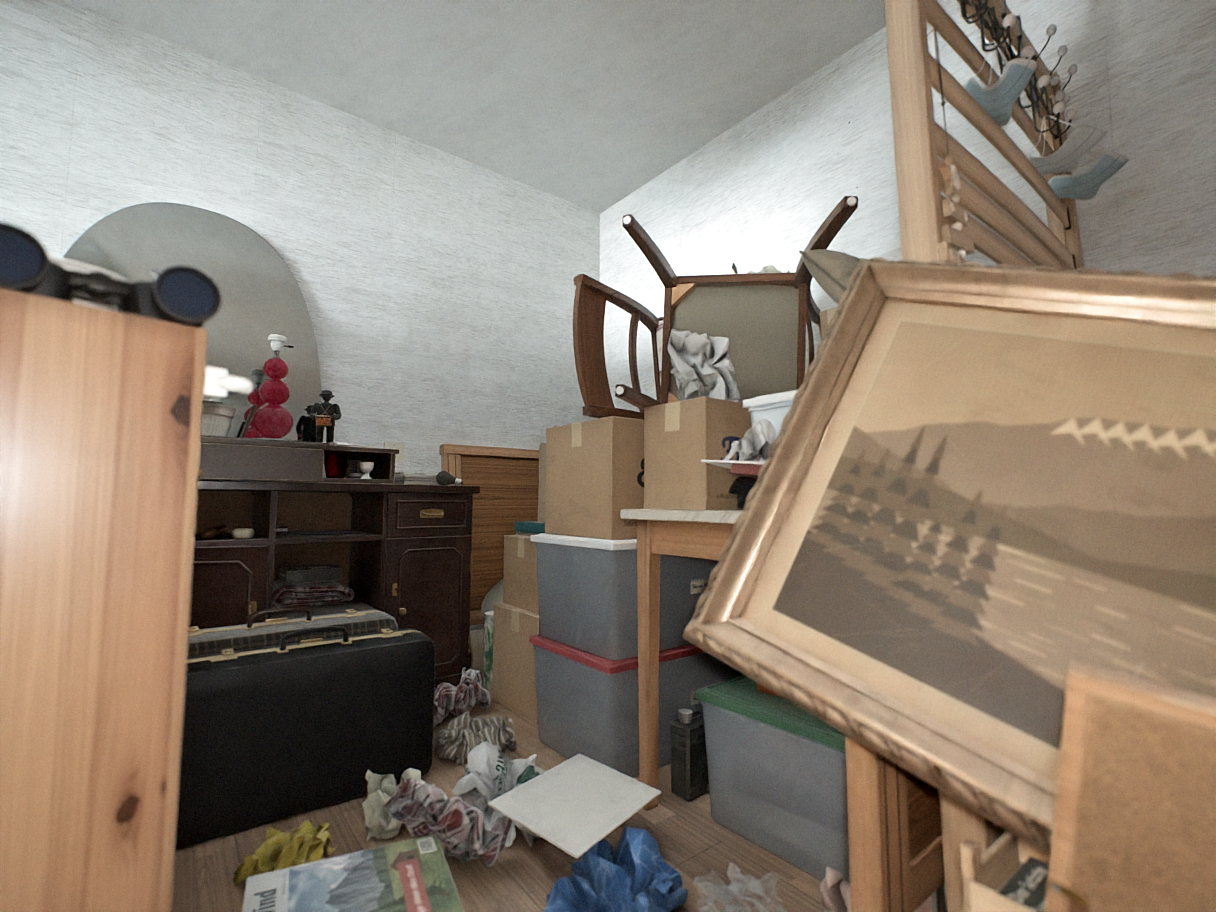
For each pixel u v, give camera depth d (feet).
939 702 1.993
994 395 2.284
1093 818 1.390
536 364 9.718
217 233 6.908
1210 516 1.811
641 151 8.874
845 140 6.840
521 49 6.876
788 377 5.248
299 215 7.558
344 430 7.742
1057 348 2.230
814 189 7.142
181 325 1.729
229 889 3.406
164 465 1.679
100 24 6.404
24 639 1.438
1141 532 1.884
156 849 1.623
